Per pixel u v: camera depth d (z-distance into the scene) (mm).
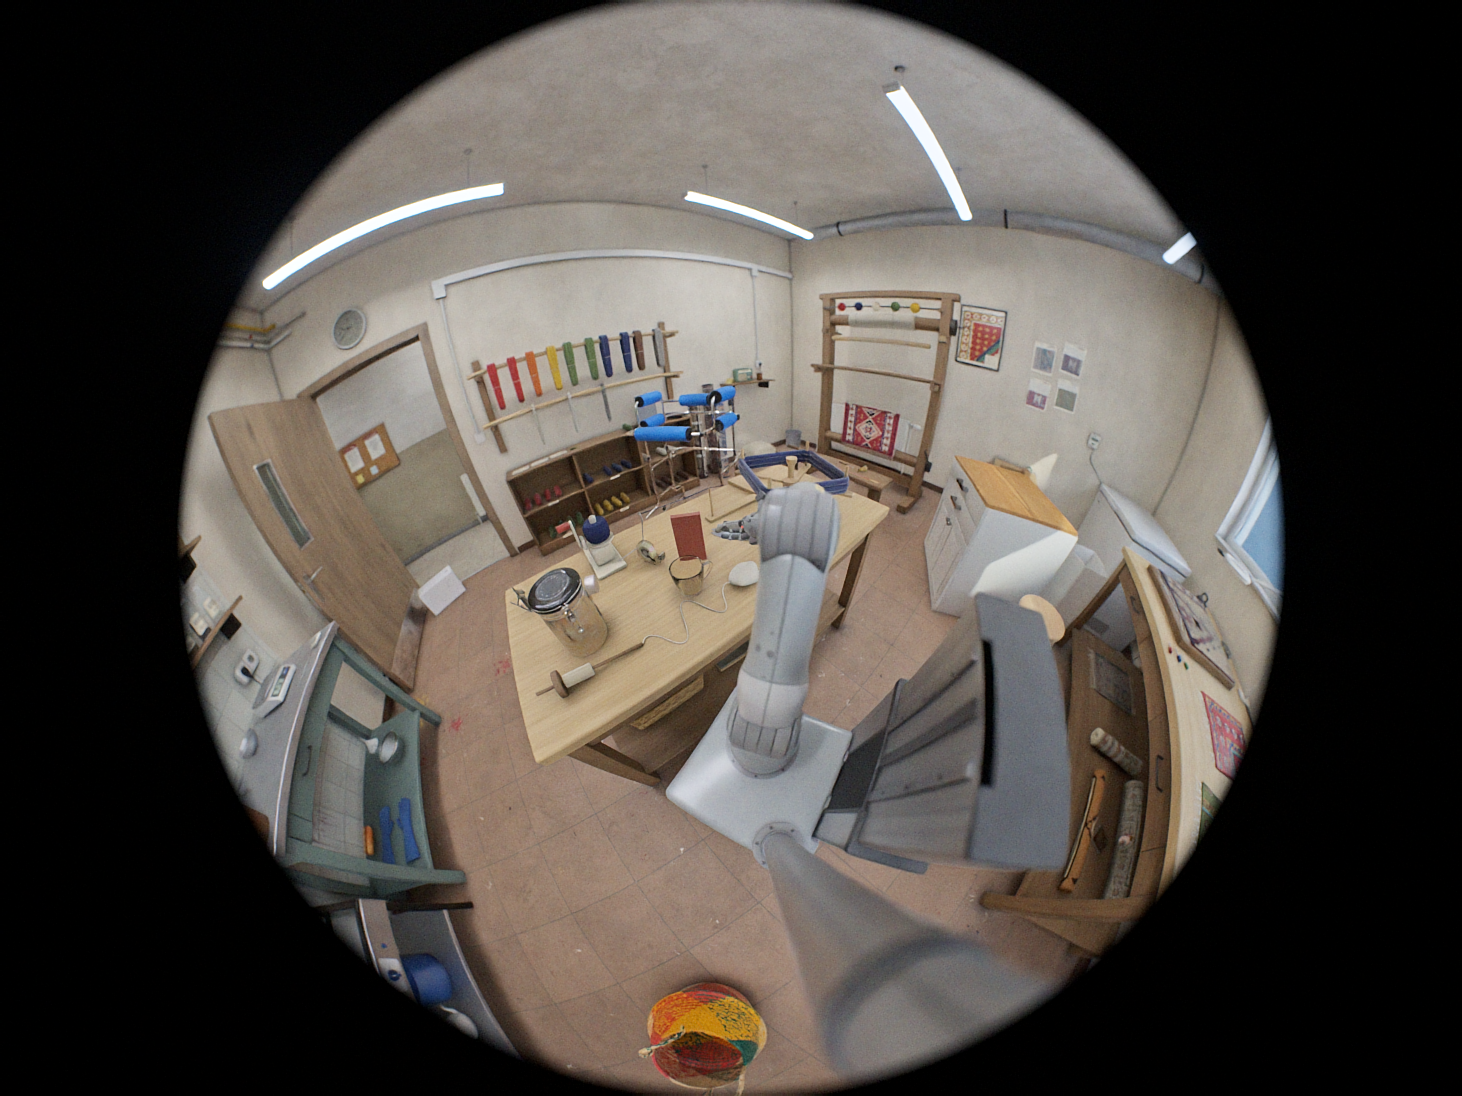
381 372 1274
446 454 2264
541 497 2180
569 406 1902
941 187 730
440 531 2527
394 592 1263
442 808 581
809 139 615
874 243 1719
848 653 1341
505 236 926
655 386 2457
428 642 1394
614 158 691
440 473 2291
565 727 439
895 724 278
